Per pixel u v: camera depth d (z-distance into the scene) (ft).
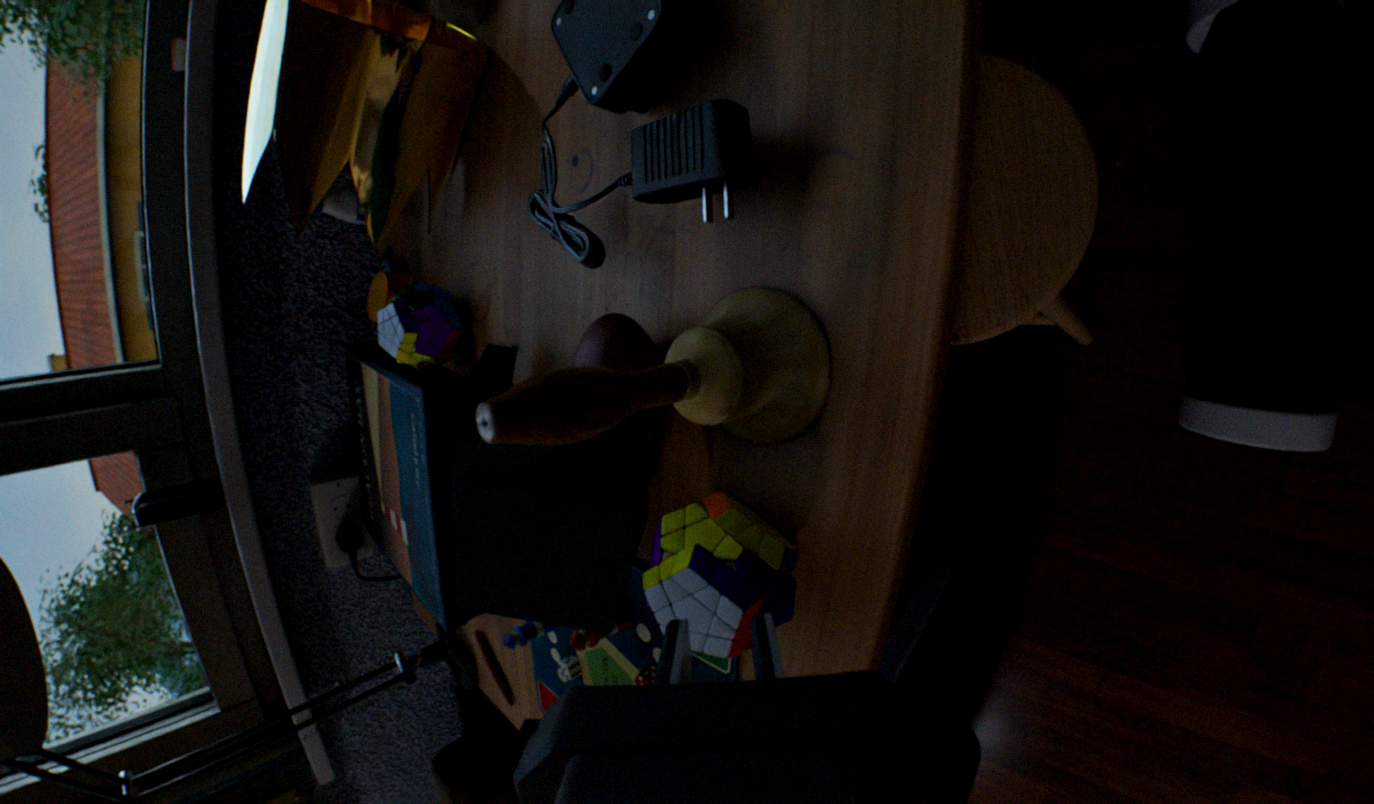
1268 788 1.747
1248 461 1.841
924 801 0.371
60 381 1.398
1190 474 2.036
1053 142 1.210
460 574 0.898
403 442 1.583
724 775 0.350
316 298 1.951
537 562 0.894
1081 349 2.331
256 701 2.116
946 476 2.928
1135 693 2.274
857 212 0.710
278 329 1.855
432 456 1.467
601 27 0.804
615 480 0.920
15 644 0.780
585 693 0.449
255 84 0.982
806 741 0.369
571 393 0.513
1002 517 2.729
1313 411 1.317
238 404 1.784
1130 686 2.293
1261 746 1.793
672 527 0.793
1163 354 2.064
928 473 3.002
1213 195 1.602
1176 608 2.117
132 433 1.594
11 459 1.249
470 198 1.438
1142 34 1.824
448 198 1.534
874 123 0.667
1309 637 1.653
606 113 1.012
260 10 1.482
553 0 1.069
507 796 2.468
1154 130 1.903
